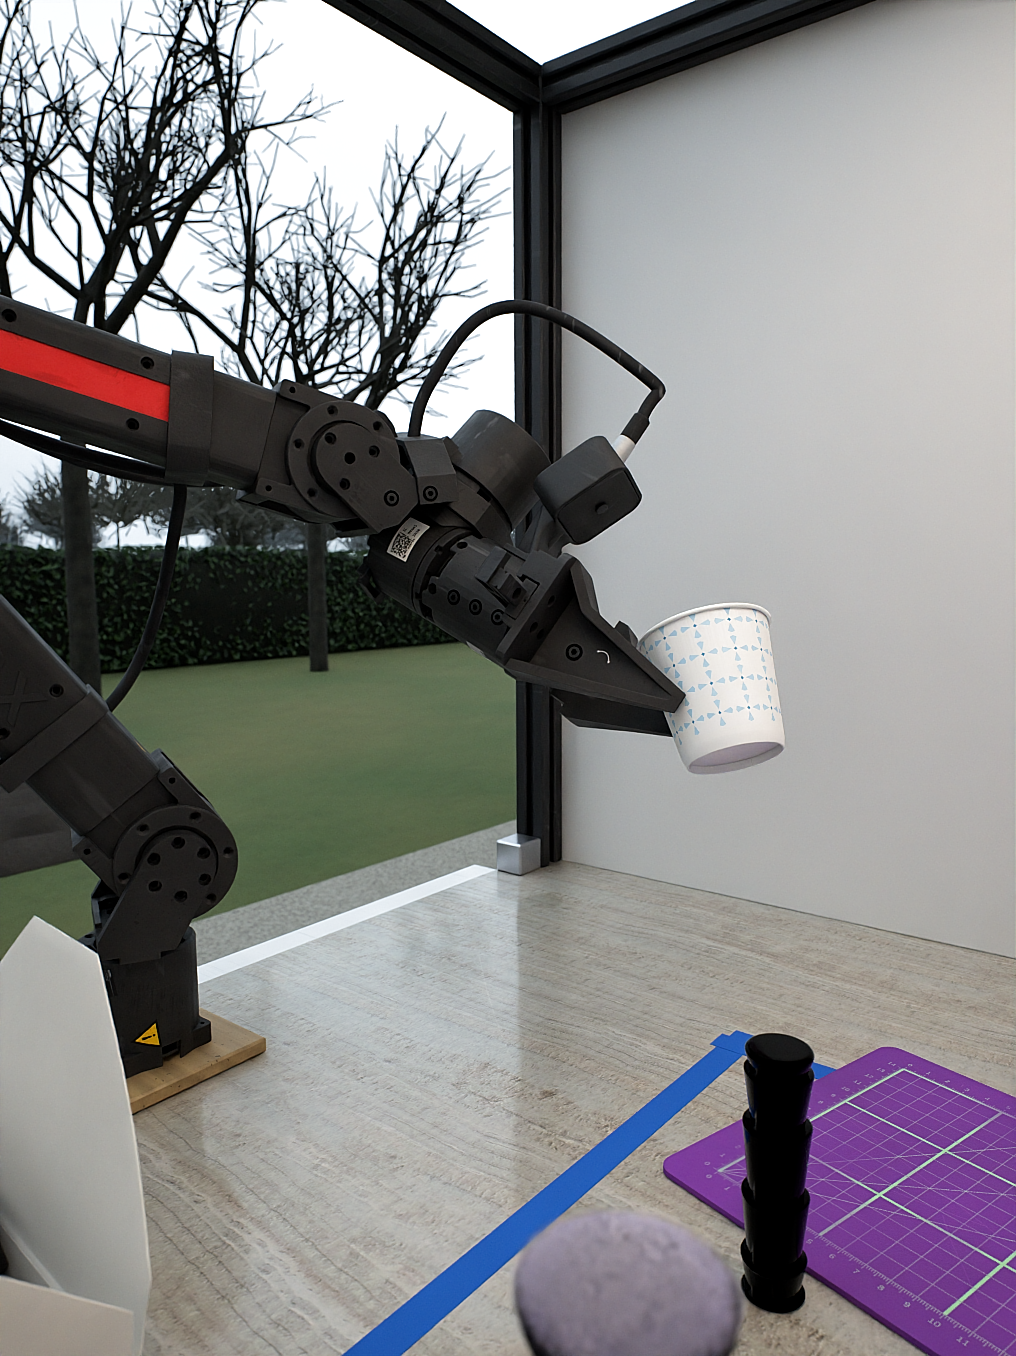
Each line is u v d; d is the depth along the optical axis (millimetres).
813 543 695
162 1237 375
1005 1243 364
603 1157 424
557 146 790
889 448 656
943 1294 339
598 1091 479
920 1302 335
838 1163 414
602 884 796
